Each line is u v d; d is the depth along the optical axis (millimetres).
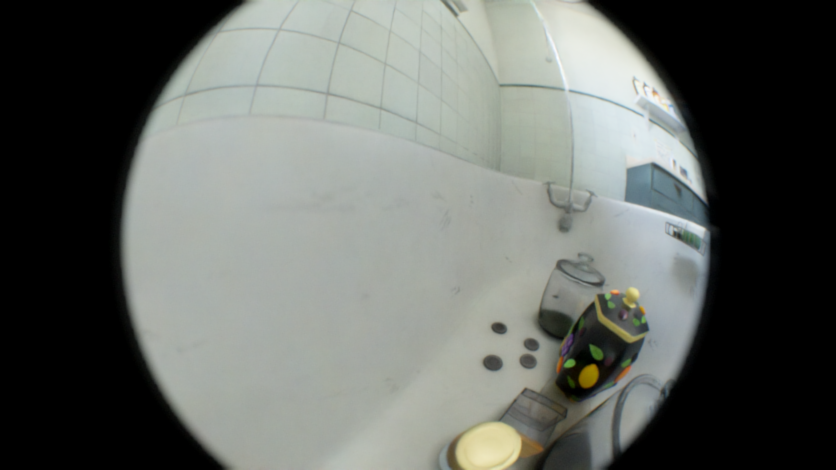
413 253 275
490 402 231
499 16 557
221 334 71
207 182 60
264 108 127
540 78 708
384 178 203
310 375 141
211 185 63
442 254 353
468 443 102
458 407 229
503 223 643
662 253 154
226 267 81
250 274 98
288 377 118
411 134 354
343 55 171
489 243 583
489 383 273
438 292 357
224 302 78
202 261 63
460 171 367
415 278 288
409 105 323
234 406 55
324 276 159
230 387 61
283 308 124
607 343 141
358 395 192
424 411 223
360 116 246
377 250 213
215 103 68
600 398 135
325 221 152
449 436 175
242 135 74
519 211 688
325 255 157
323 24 109
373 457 130
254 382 86
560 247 657
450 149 502
